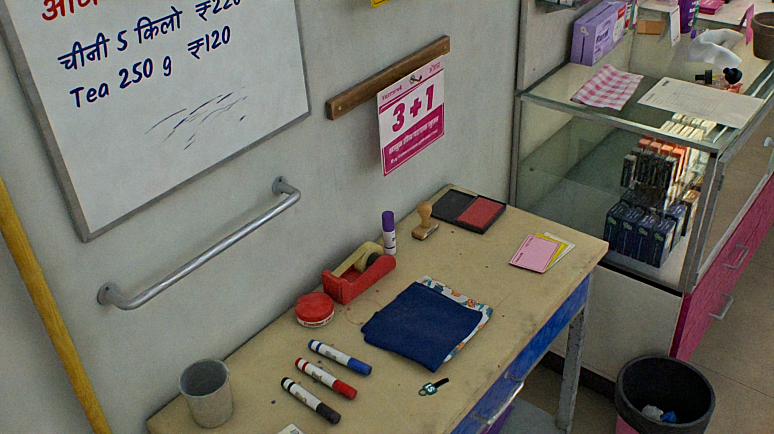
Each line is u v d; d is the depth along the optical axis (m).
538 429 1.802
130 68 0.917
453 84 1.564
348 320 1.326
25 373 0.962
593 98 1.724
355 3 1.228
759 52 1.845
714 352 2.266
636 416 1.757
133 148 0.961
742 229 2.071
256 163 1.171
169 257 1.092
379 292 1.384
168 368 1.171
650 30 2.042
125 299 1.001
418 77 1.354
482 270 1.421
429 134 1.451
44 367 0.982
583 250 1.454
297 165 1.252
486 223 1.524
